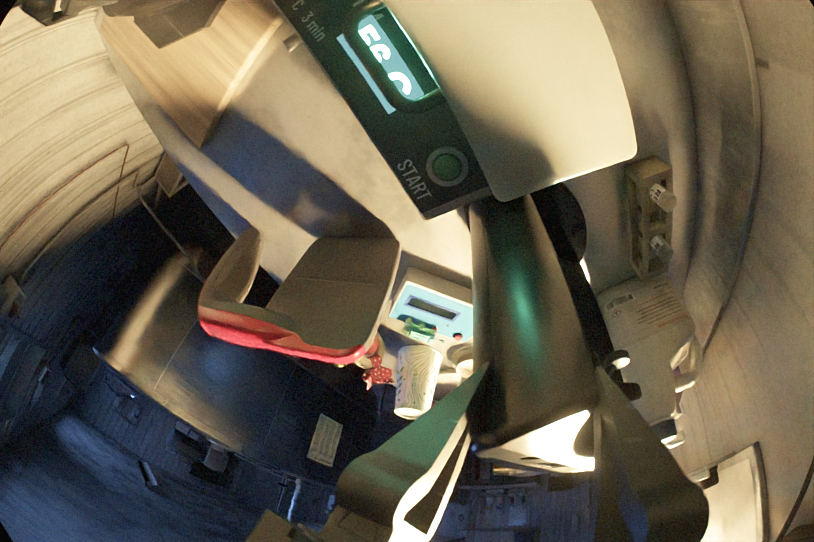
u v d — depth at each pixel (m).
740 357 0.153
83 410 1.781
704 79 0.101
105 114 0.311
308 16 0.111
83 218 0.516
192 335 0.978
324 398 1.556
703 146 0.150
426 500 0.080
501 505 2.482
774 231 0.086
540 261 0.137
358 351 0.202
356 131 0.233
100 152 0.400
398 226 0.300
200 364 0.968
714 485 0.128
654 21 0.101
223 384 1.036
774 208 0.080
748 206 0.110
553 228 0.254
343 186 0.275
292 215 0.309
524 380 0.095
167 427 3.180
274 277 0.392
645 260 0.234
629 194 0.220
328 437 1.457
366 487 0.056
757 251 0.116
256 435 1.075
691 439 0.263
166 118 0.222
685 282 0.276
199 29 0.137
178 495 1.999
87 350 1.154
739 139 0.093
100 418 2.038
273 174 0.273
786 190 0.060
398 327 0.425
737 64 0.053
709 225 0.186
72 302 0.751
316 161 0.259
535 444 0.090
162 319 0.869
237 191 0.293
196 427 0.823
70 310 0.766
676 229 0.231
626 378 0.224
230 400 1.035
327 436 1.454
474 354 0.138
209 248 1.232
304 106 0.219
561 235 0.257
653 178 0.176
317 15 0.110
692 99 0.133
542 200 0.237
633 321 0.253
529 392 0.091
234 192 0.295
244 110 0.222
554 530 1.909
